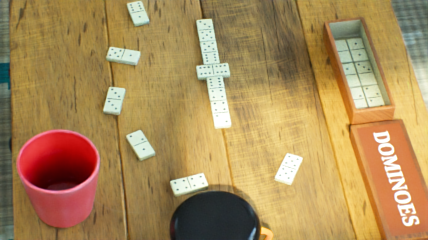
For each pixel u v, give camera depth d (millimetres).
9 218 2169
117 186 1642
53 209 1548
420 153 1681
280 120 1722
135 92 1759
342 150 1685
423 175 1655
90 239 1583
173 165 1667
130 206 1620
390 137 1668
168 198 1629
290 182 1638
